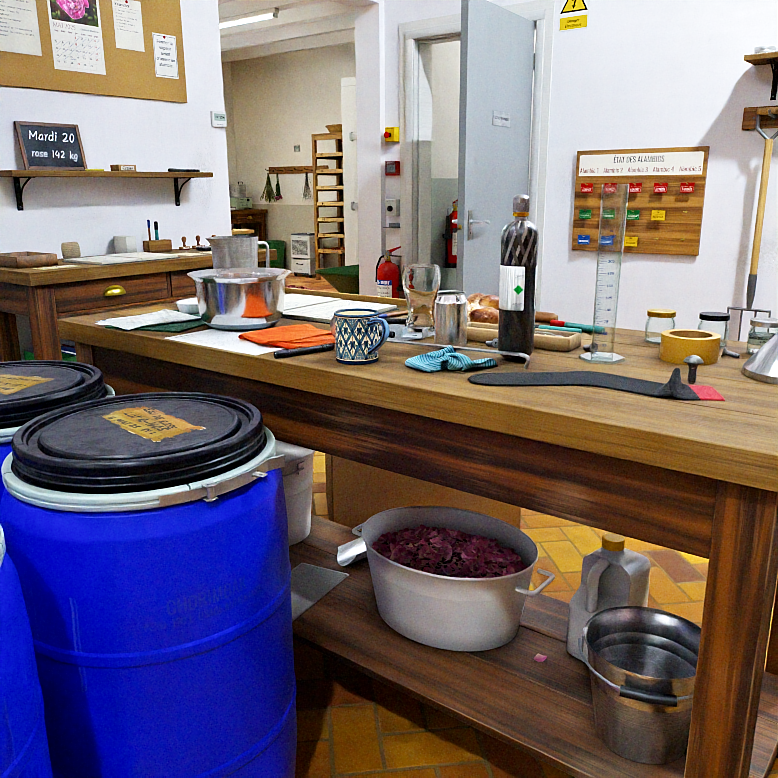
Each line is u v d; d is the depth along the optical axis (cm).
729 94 368.7
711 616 105.4
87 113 335.7
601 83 405.0
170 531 115.6
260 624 130.0
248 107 1091.0
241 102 1097.5
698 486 103.4
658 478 106.7
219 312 170.9
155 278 326.3
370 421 138.1
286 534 138.9
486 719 147.3
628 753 136.2
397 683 158.5
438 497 240.5
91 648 117.7
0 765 93.3
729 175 376.2
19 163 315.9
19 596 101.2
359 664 164.7
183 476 117.5
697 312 399.5
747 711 105.1
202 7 373.5
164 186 372.3
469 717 148.1
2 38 301.9
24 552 118.1
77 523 113.9
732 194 377.2
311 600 189.3
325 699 184.1
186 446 121.8
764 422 105.6
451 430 127.2
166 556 115.8
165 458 115.8
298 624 179.7
